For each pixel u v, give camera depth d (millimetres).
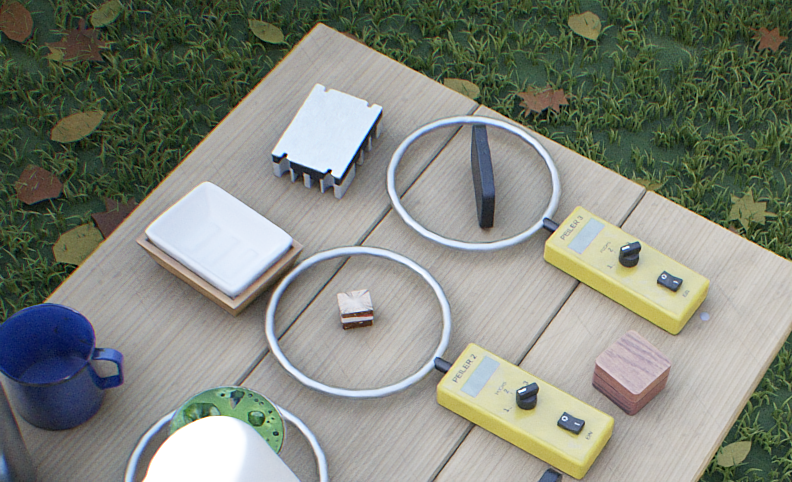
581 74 2751
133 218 1539
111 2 2669
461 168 1623
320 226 1563
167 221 1487
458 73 2714
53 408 1377
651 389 1485
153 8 2674
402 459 1440
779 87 2762
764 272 1605
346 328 1502
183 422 1311
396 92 1665
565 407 1455
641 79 2740
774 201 2621
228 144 1600
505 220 1596
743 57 2794
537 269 1570
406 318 1520
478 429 1467
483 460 1450
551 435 1438
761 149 2676
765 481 2375
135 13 2663
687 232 1619
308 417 1450
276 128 1619
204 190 1510
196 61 2654
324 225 1564
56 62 2614
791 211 2629
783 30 2829
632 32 2819
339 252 1526
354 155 1575
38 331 1406
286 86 1650
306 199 1577
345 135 1583
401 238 1568
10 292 2374
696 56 2758
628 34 2815
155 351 1465
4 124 2534
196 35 2683
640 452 1476
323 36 1692
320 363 1481
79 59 2596
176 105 2584
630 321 1552
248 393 1332
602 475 1458
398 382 1459
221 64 2657
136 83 2613
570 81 2721
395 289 1535
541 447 1437
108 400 1432
